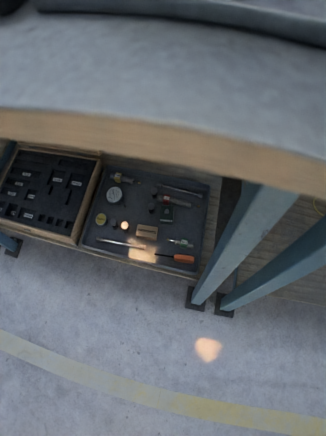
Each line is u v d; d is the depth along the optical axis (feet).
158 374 2.679
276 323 2.872
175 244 2.484
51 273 3.127
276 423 2.433
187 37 0.470
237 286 2.374
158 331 2.867
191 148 0.412
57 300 2.994
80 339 2.819
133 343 2.813
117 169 2.837
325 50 0.468
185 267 2.439
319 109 0.391
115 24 0.498
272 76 0.422
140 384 2.634
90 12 0.520
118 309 2.964
